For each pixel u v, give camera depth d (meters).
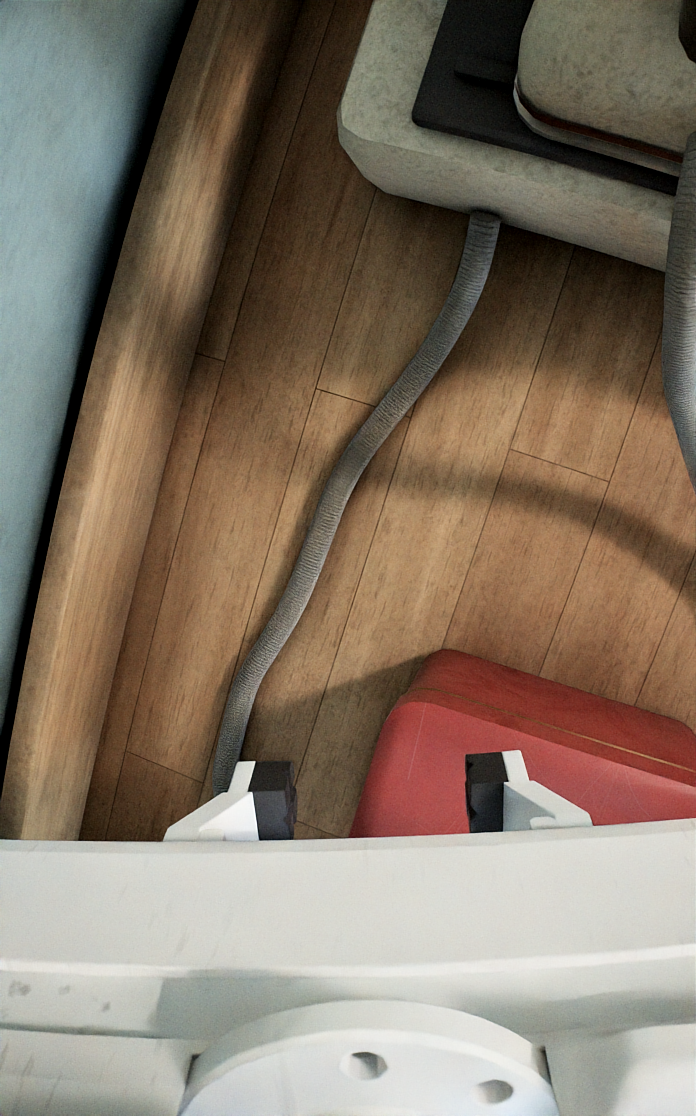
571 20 0.172
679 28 0.162
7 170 0.225
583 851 0.156
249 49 0.285
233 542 0.355
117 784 0.389
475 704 0.276
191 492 0.356
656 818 0.255
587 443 0.317
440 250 0.317
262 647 0.349
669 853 0.153
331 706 0.358
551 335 0.313
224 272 0.337
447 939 0.137
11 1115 0.104
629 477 0.316
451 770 0.268
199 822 0.187
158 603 0.368
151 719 0.379
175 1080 0.110
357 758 0.360
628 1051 0.100
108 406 0.293
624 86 0.181
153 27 0.261
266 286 0.334
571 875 0.150
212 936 0.140
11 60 0.206
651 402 0.309
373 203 0.319
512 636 0.336
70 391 0.305
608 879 0.148
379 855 0.160
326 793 0.366
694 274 0.188
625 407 0.312
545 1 0.180
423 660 0.346
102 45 0.240
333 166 0.320
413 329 0.324
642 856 0.153
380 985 0.131
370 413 0.334
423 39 0.235
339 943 0.138
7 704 0.337
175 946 0.138
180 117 0.270
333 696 0.357
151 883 0.155
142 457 0.331
